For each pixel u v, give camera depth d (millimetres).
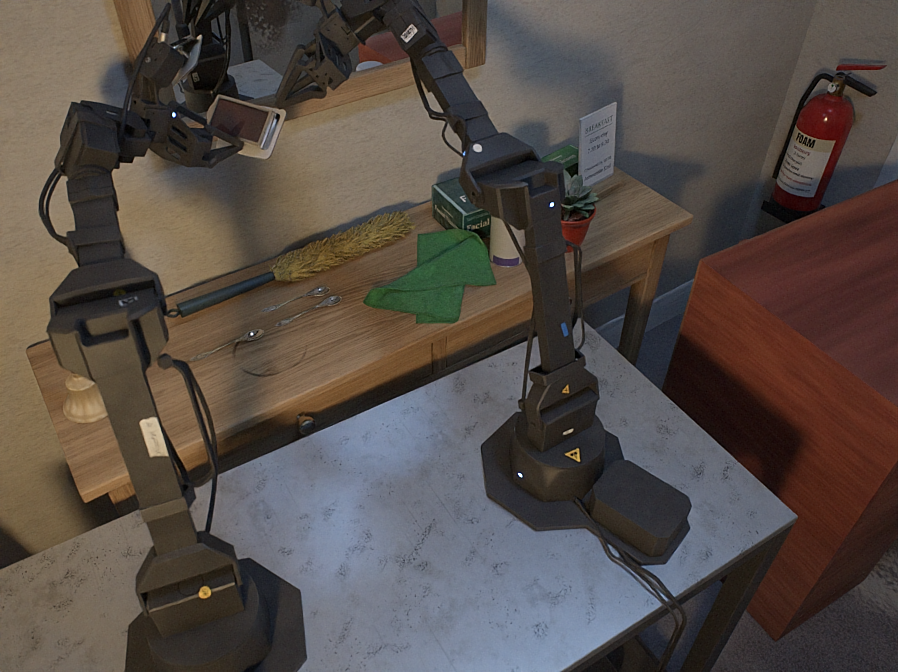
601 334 2286
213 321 1271
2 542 1445
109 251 771
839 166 2077
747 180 2281
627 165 1893
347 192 1436
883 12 1829
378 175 1456
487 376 1218
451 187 1452
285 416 1199
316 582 952
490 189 857
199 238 1309
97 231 781
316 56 980
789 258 1482
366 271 1374
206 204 1279
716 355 1531
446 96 924
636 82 1731
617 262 1500
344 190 1429
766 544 1033
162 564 765
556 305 919
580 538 1001
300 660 871
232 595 812
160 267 1298
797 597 1567
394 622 914
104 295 745
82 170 822
